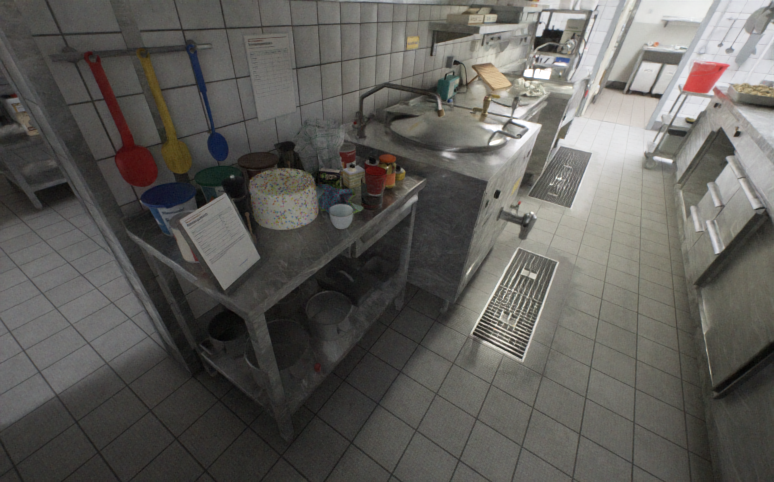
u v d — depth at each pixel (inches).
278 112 55.17
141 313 72.54
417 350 68.10
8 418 54.09
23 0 28.52
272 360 39.81
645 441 55.69
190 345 58.14
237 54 45.86
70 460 49.75
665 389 63.56
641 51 284.85
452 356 67.32
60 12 30.57
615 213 117.79
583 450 54.12
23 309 71.97
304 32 53.68
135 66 36.71
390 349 68.00
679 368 67.46
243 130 51.04
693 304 80.50
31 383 58.92
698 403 61.57
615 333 74.02
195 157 46.30
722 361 56.91
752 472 42.20
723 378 54.86
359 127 62.32
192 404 57.24
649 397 62.09
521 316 77.56
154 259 43.49
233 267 34.50
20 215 100.30
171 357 64.08
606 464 52.61
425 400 59.68
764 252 59.97
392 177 51.37
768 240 60.34
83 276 80.82
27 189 97.99
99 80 32.36
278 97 54.06
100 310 72.70
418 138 63.83
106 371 61.37
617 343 71.83
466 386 62.21
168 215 38.33
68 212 102.75
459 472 50.79
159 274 45.74
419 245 68.04
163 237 40.28
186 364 58.96
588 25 149.27
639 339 72.97
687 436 56.66
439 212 61.17
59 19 30.69
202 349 56.37
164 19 37.38
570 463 52.49
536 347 70.03
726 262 70.30
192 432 53.64
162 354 64.72
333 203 46.78
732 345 56.21
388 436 54.50
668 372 66.60
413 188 53.82
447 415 57.69
